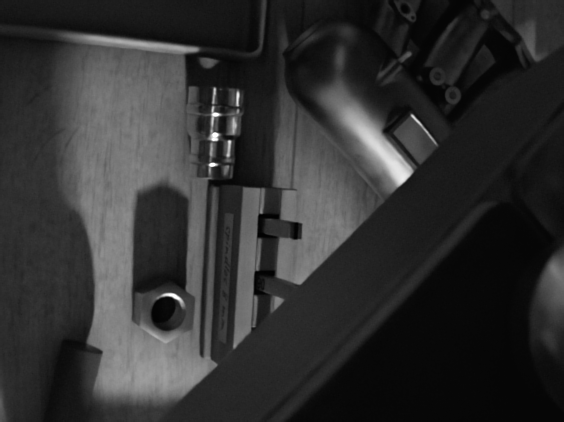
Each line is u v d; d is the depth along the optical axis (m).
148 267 0.373
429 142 0.363
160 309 0.378
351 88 0.353
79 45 0.346
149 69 0.365
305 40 0.357
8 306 0.338
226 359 0.071
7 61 0.329
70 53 0.344
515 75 0.422
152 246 0.373
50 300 0.349
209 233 0.381
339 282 0.054
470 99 0.415
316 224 0.419
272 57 0.398
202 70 0.379
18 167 0.337
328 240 0.424
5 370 0.339
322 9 0.411
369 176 0.385
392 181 0.378
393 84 0.359
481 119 0.069
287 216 0.365
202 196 0.385
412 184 0.071
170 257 0.378
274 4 0.396
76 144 0.350
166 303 0.379
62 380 0.335
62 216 0.349
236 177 0.393
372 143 0.367
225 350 0.365
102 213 0.359
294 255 0.414
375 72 0.355
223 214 0.374
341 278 0.055
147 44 0.344
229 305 0.362
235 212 0.359
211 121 0.354
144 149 0.367
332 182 0.423
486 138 0.055
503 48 0.425
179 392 0.386
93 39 0.332
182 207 0.380
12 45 0.330
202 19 0.372
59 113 0.344
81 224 0.354
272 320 0.069
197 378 0.390
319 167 0.418
